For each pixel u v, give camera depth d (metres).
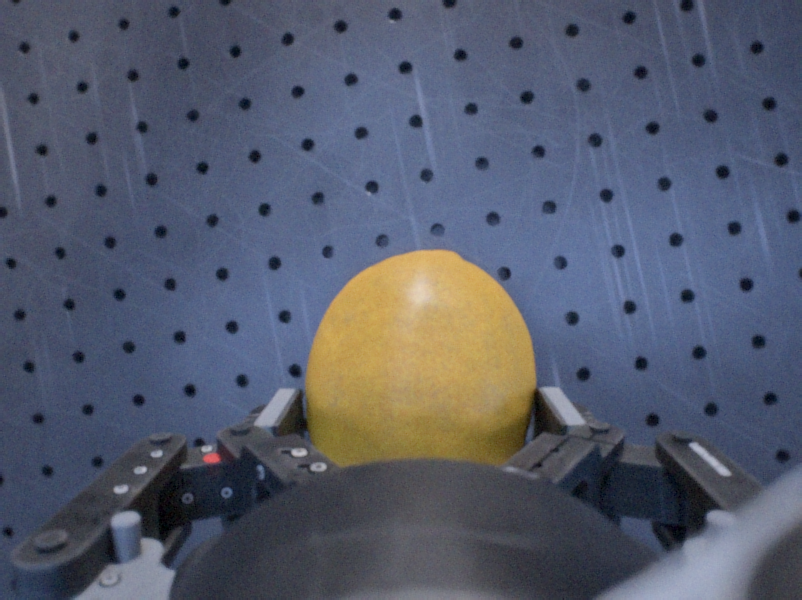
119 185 0.293
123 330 0.292
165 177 0.291
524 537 0.061
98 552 0.109
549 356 0.276
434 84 0.282
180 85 0.292
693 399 0.271
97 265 0.293
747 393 0.269
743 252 0.270
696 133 0.272
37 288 0.296
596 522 0.073
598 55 0.276
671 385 0.272
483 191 0.279
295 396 0.191
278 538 0.065
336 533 0.062
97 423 0.292
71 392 0.294
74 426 0.293
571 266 0.276
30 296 0.296
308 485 0.076
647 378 0.272
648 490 0.149
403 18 0.283
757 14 0.271
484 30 0.280
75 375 0.294
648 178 0.274
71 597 0.103
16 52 0.298
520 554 0.058
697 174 0.272
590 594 0.055
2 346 0.297
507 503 0.068
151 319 0.291
